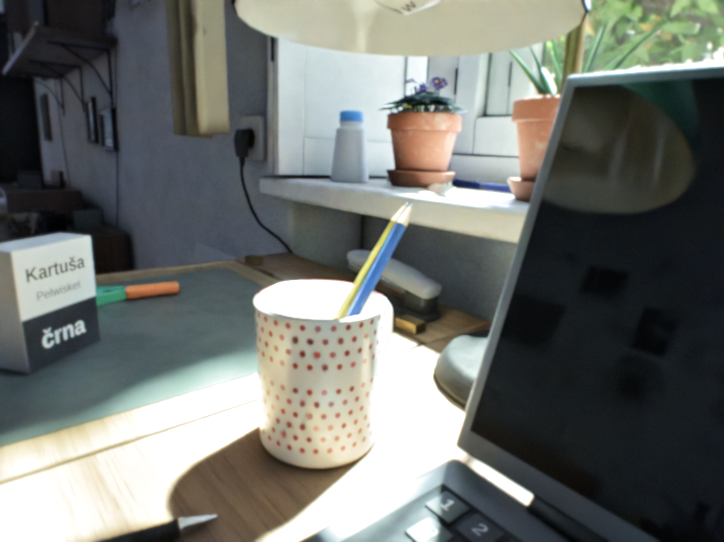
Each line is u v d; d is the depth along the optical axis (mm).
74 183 2411
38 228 1613
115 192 1787
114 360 402
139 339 448
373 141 850
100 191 1979
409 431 319
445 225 526
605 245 225
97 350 420
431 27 295
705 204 197
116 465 272
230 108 978
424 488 240
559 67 506
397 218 318
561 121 255
